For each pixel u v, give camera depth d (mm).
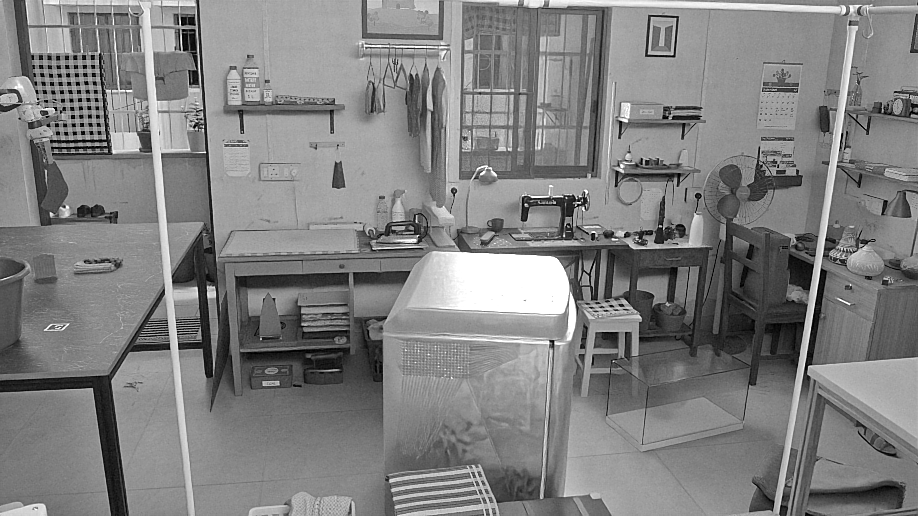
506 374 2454
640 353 4558
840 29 4458
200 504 2948
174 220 5816
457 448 2545
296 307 4401
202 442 3416
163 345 3991
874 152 4213
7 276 2333
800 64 4542
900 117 3723
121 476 2244
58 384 2106
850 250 3835
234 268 3698
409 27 4068
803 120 4660
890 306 3510
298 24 3970
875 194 4216
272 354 4424
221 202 4155
